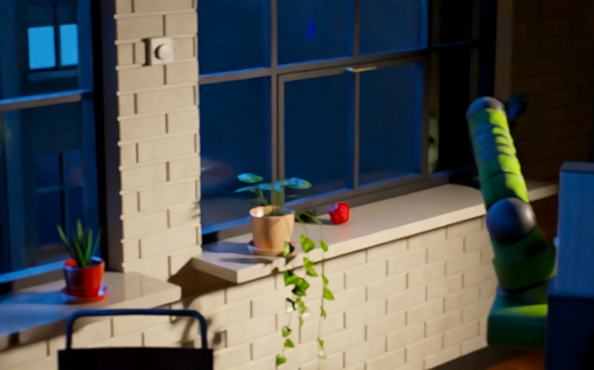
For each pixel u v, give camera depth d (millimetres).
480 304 5041
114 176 3709
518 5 4896
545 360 2794
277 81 4181
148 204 3771
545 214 5262
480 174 3153
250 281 4120
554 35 5112
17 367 3546
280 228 3908
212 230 4088
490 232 3026
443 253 4817
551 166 5236
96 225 3757
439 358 4907
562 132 5248
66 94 3611
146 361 3260
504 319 2899
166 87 3757
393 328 4676
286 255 3929
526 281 2988
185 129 3824
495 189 3058
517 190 3049
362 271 4503
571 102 5276
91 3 3606
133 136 3690
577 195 2710
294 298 4278
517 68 4957
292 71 4224
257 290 4150
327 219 4361
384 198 4645
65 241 3491
